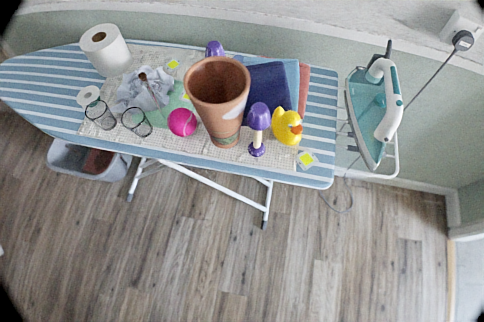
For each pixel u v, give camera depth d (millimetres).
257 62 655
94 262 1241
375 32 607
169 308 1167
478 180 1191
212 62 425
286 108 589
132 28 746
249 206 1387
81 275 1210
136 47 700
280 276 1242
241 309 1175
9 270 1184
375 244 1312
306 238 1322
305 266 1264
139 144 569
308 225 1351
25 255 1230
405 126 936
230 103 377
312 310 1177
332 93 643
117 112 582
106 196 1392
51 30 791
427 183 1361
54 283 1183
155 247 1286
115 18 716
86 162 1432
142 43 709
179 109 532
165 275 1231
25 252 1237
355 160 1180
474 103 731
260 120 420
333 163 562
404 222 1362
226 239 1312
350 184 1452
